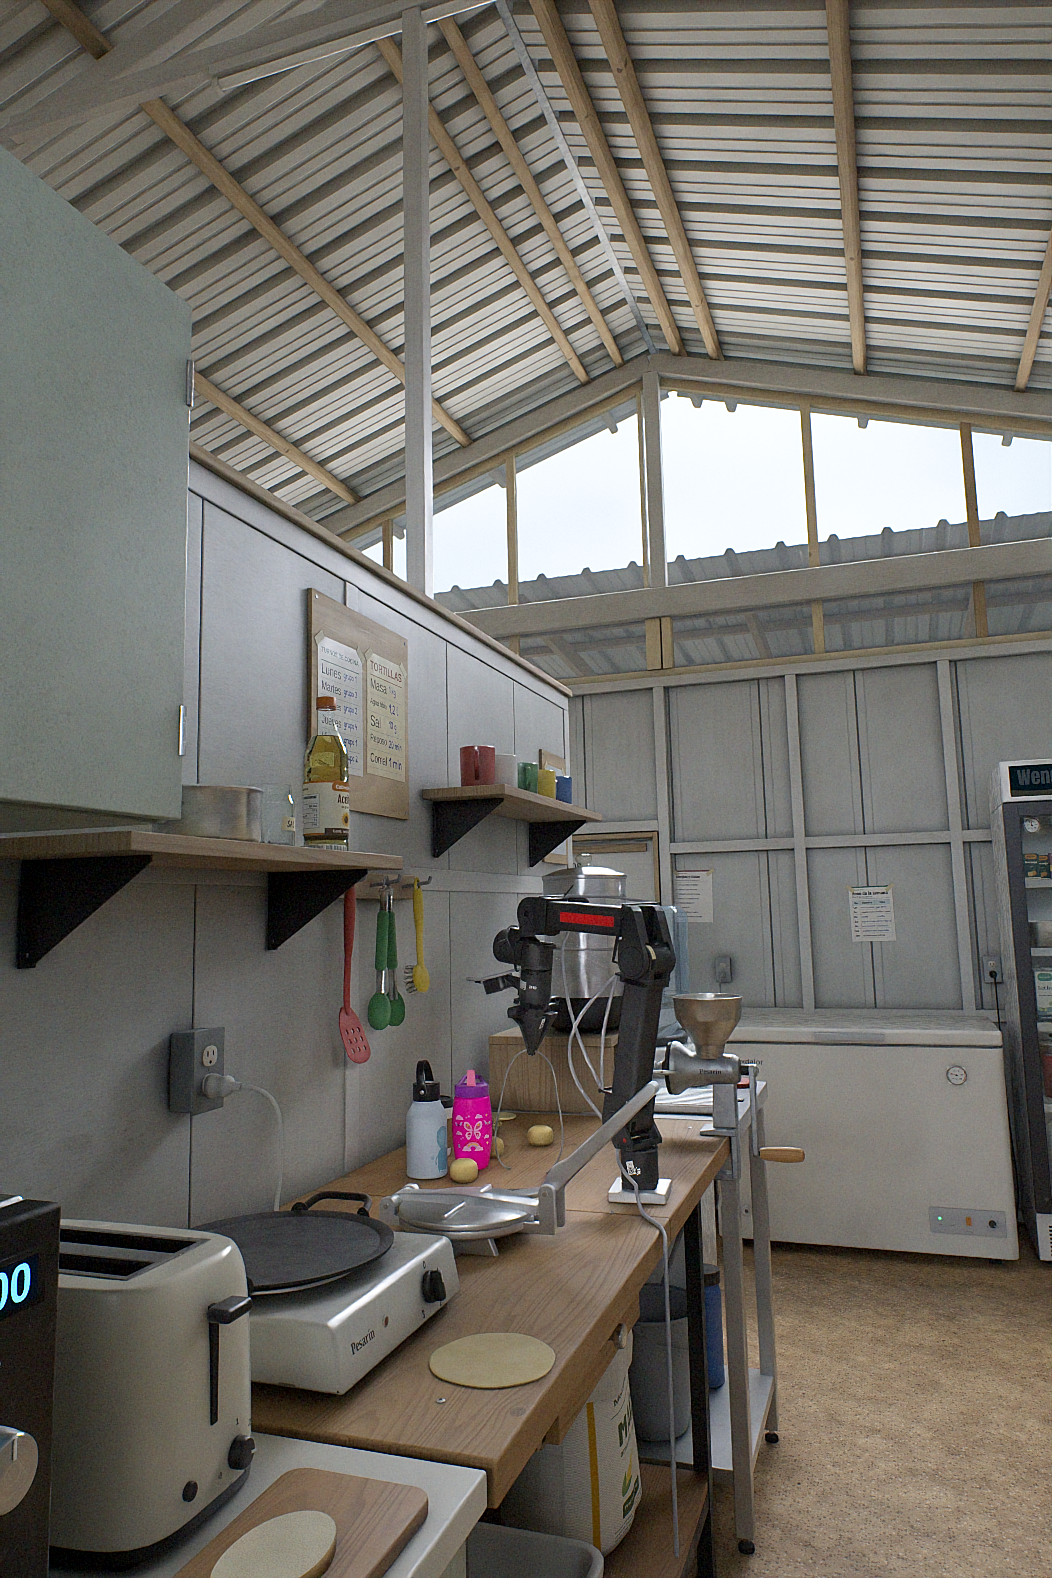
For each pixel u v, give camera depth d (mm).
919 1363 3048
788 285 4551
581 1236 1485
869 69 3246
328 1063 1875
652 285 4727
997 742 4657
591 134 3795
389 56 3358
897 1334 3256
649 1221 1549
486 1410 972
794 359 5180
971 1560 2131
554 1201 1432
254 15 3167
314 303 4439
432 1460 902
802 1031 4115
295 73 3387
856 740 4861
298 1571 700
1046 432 4746
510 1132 2197
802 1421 2721
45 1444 632
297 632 1870
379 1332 1063
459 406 5431
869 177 3722
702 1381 2139
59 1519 749
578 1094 2399
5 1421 606
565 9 3348
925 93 3266
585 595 5765
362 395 5087
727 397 5303
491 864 2702
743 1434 2194
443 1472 866
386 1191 1751
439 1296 1165
